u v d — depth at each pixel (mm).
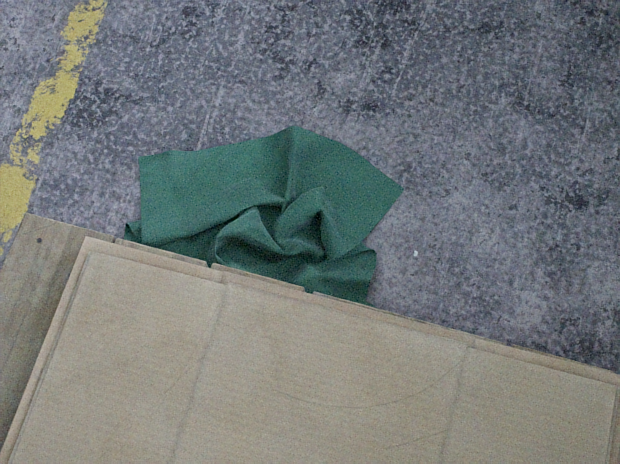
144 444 986
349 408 995
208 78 1375
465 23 1400
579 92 1356
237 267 1260
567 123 1339
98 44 1398
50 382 1013
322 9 1413
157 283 1048
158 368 1014
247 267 1265
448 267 1266
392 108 1352
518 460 974
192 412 997
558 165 1316
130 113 1357
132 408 1000
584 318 1238
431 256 1272
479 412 992
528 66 1372
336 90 1364
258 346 1020
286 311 1034
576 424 987
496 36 1391
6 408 1079
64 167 1328
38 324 1113
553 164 1317
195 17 1412
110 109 1360
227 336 1025
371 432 986
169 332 1028
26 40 1402
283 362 1014
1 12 1420
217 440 986
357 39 1394
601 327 1234
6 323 1115
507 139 1332
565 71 1368
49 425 996
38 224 1158
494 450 978
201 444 985
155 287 1046
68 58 1391
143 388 1007
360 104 1356
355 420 990
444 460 975
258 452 981
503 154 1324
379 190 1306
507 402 995
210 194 1303
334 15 1409
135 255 1070
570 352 1223
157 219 1283
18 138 1345
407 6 1412
